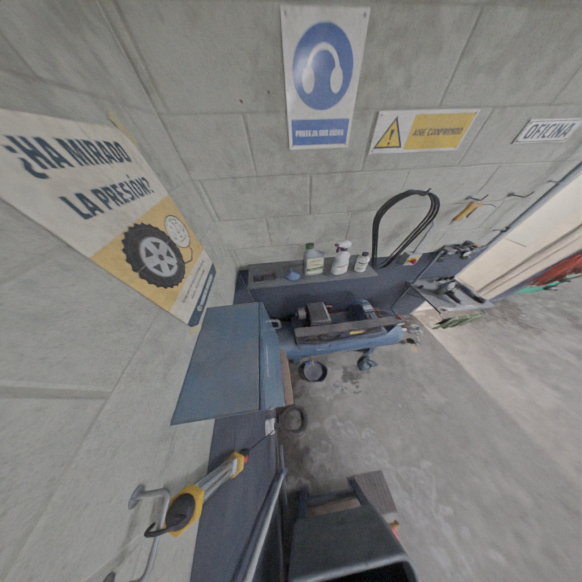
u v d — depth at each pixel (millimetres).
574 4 435
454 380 1581
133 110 402
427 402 1456
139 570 237
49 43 250
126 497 238
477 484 1105
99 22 349
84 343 223
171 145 545
